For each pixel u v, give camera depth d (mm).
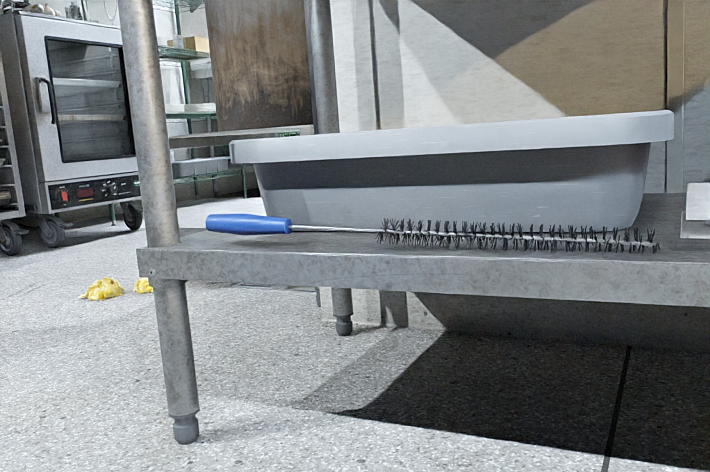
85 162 2732
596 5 1044
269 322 1385
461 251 643
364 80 1247
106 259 2325
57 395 1052
